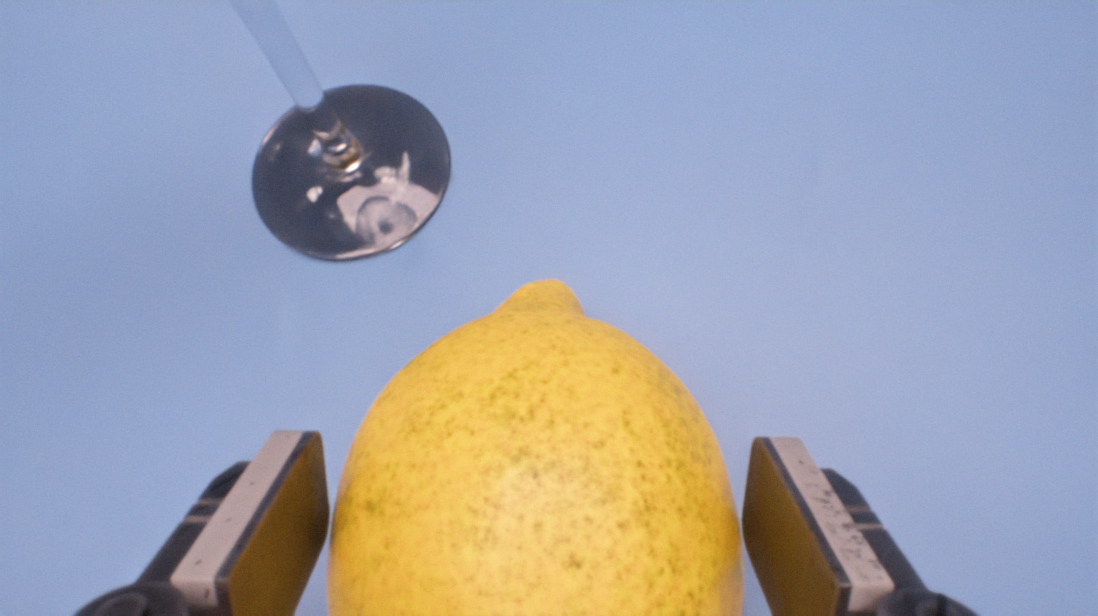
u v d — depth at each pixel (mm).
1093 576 162
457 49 220
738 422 177
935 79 210
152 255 199
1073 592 161
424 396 117
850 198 197
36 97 220
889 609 80
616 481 107
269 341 189
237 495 99
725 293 189
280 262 197
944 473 171
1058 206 194
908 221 194
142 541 172
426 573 102
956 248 191
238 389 185
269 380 185
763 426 176
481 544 101
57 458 180
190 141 212
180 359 188
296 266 196
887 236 193
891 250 191
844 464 172
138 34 227
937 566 164
